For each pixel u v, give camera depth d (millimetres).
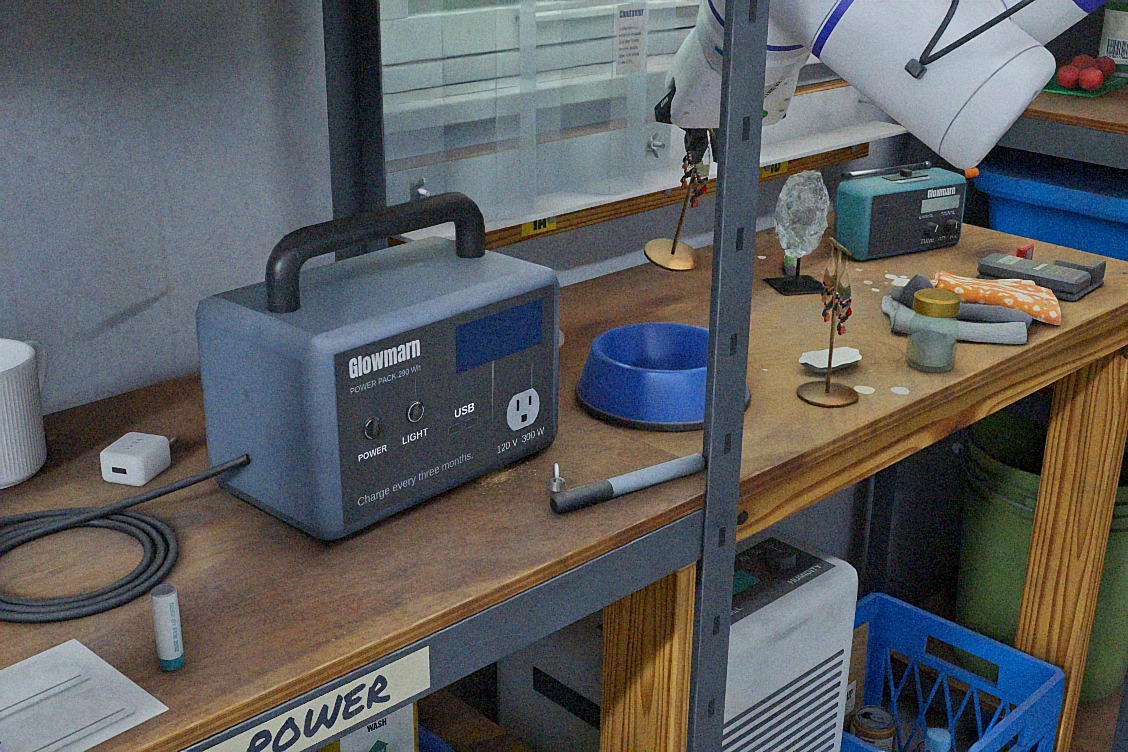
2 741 714
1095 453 1733
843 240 1679
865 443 1291
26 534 916
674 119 1171
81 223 1151
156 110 1169
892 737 1957
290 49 1243
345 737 1141
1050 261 1683
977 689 1923
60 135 1117
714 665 1068
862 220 1646
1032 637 1870
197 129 1201
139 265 1199
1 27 1060
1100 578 1811
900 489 2257
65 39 1098
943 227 1709
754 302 1524
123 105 1148
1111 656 2019
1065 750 1904
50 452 1051
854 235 1659
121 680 771
